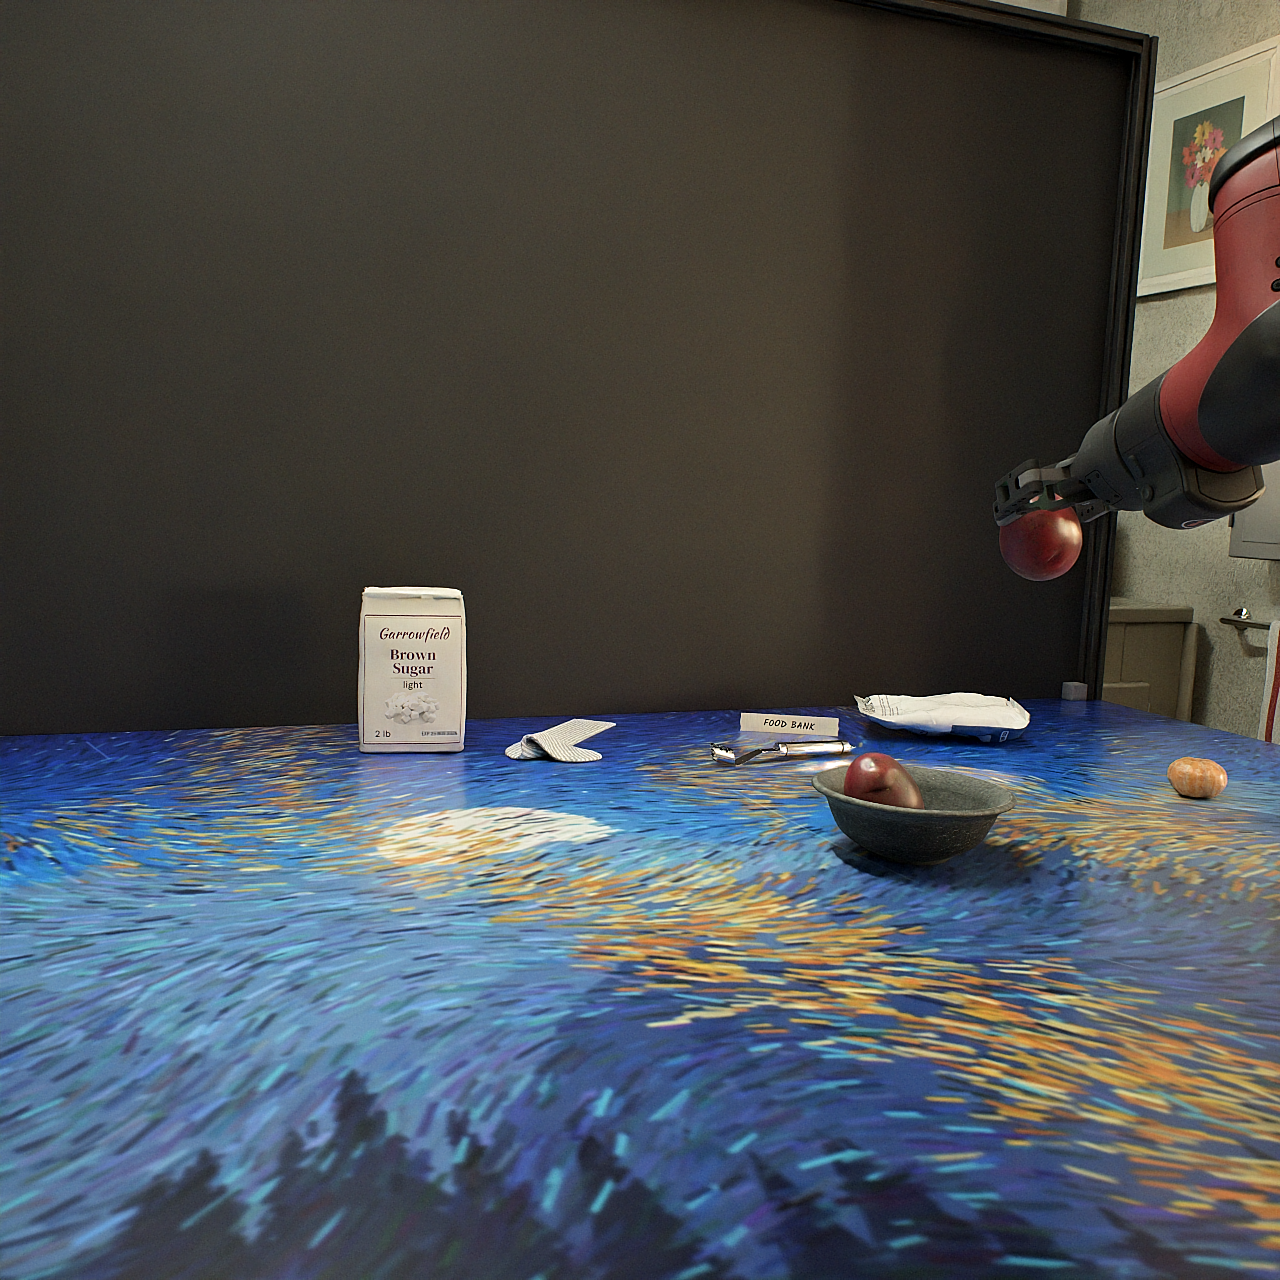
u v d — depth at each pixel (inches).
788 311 66.19
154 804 44.72
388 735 54.15
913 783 41.24
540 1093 24.44
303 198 56.57
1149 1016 29.15
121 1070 24.78
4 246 52.52
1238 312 27.71
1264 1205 21.38
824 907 36.07
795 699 69.67
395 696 53.99
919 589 71.66
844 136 65.96
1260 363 26.95
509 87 59.24
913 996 29.84
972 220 69.52
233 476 57.14
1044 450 73.50
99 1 52.54
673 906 35.70
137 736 56.12
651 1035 27.21
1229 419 28.24
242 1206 20.31
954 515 71.83
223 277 55.81
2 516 53.91
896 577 70.98
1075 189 71.73
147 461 55.73
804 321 66.61
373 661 53.63
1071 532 38.38
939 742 61.22
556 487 62.86
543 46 59.55
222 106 54.82
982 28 67.78
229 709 58.53
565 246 61.30
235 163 55.34
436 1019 27.64
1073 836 44.73
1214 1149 23.20
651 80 61.71
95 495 55.14
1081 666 76.31
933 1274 19.16
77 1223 19.70
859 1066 26.07
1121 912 36.55
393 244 58.30
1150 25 95.78
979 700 62.38
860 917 35.32
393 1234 19.70
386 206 57.95
